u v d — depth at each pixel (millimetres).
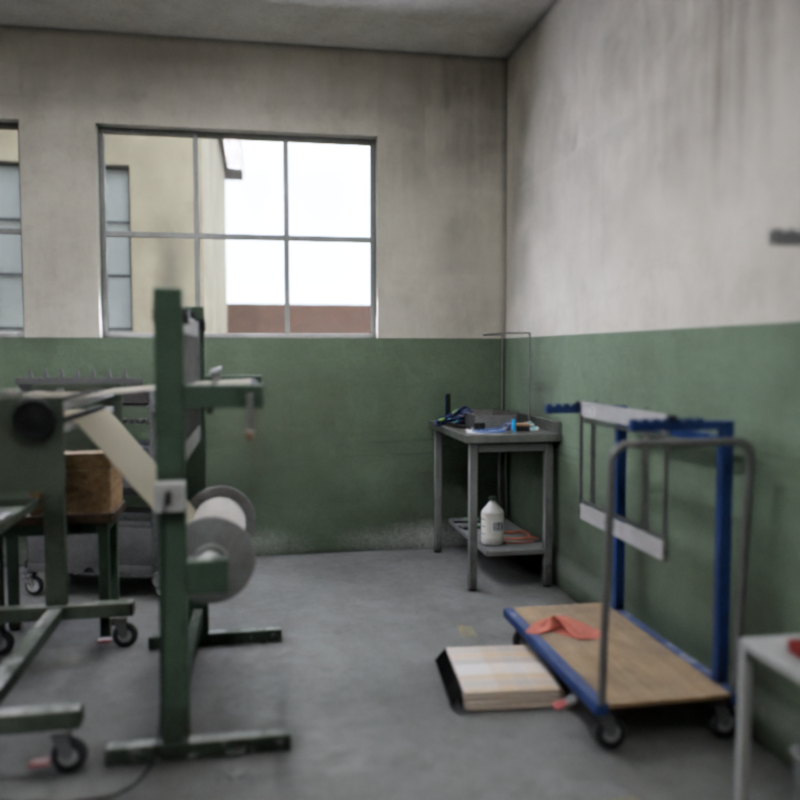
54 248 4477
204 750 2393
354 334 4888
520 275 4666
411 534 4935
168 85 4535
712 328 2702
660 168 3038
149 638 3266
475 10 4180
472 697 2703
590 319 3692
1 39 4368
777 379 2367
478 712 2696
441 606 3821
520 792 2206
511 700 2718
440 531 4842
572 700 2521
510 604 3850
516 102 4702
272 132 4676
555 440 4062
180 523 2342
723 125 2626
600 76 3556
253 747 2418
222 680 2961
